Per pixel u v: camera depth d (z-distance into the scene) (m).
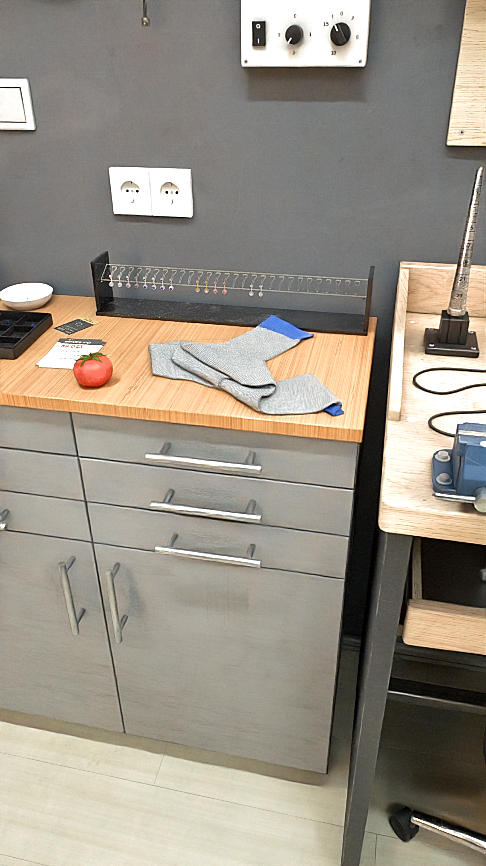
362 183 1.129
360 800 1.079
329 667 1.173
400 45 1.014
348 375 1.027
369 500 1.468
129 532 1.108
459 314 1.023
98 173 1.219
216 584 1.127
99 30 1.095
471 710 1.422
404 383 0.960
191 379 1.015
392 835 1.319
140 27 1.079
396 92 1.048
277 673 1.212
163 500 1.017
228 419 0.933
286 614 1.127
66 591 1.154
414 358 1.029
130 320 1.224
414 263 1.147
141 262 1.292
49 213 1.281
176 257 1.271
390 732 1.507
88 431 1.015
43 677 1.381
